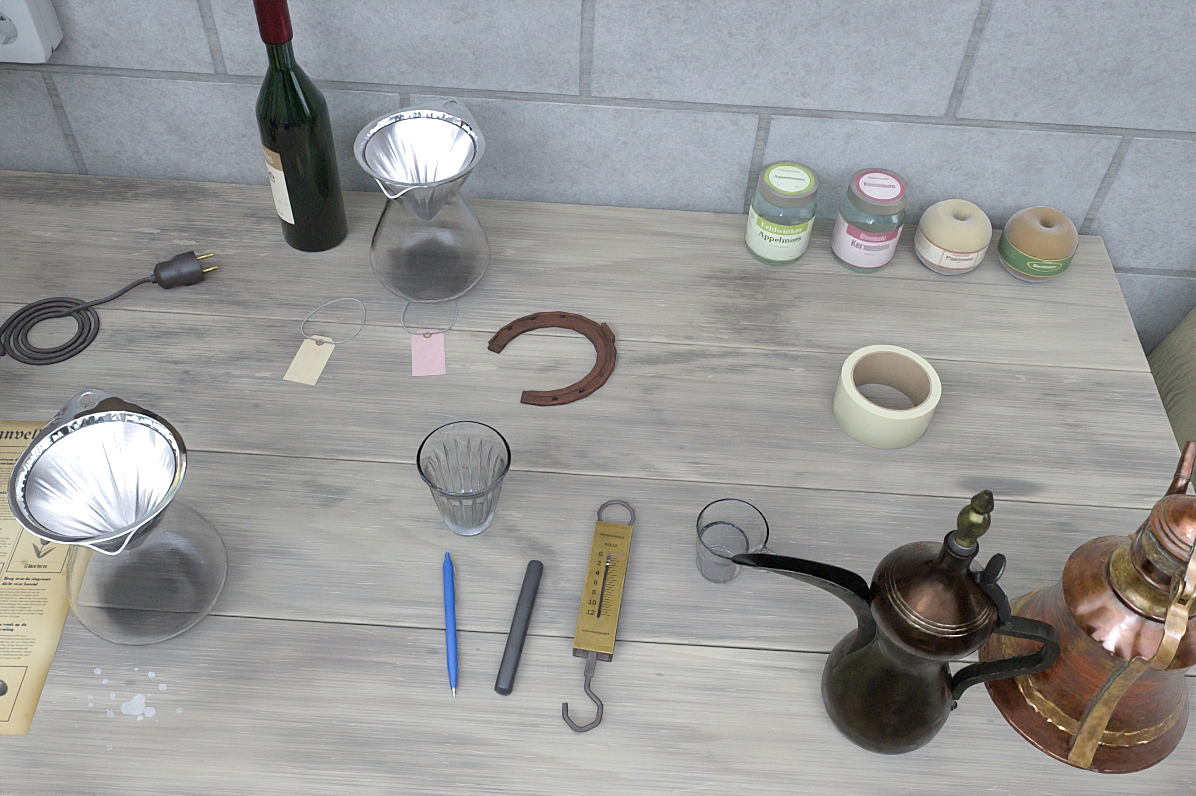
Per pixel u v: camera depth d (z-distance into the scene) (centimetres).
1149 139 124.5
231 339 118.4
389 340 119.1
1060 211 132.6
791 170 124.1
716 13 115.6
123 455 90.4
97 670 93.7
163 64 123.6
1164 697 88.2
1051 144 125.6
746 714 93.1
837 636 98.1
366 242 128.9
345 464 108.3
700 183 132.2
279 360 116.7
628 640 97.4
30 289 122.1
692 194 133.5
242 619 97.2
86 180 134.2
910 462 110.9
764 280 127.1
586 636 95.4
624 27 117.3
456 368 116.8
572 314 121.4
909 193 122.2
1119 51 116.5
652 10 115.7
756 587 101.0
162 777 88.0
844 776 90.0
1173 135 124.1
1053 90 120.4
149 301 121.6
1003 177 129.3
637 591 100.3
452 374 116.3
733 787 89.1
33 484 85.8
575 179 132.7
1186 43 115.4
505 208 133.6
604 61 120.5
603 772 89.5
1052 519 107.0
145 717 91.2
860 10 114.5
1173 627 78.0
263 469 107.6
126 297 121.9
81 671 93.5
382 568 101.0
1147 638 83.3
